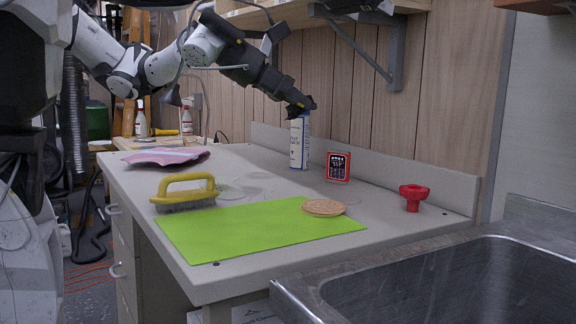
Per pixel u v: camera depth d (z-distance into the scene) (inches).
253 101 76.73
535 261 30.30
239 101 82.00
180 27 109.94
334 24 39.76
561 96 31.69
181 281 27.41
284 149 66.55
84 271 99.31
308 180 50.45
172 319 54.55
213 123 95.21
